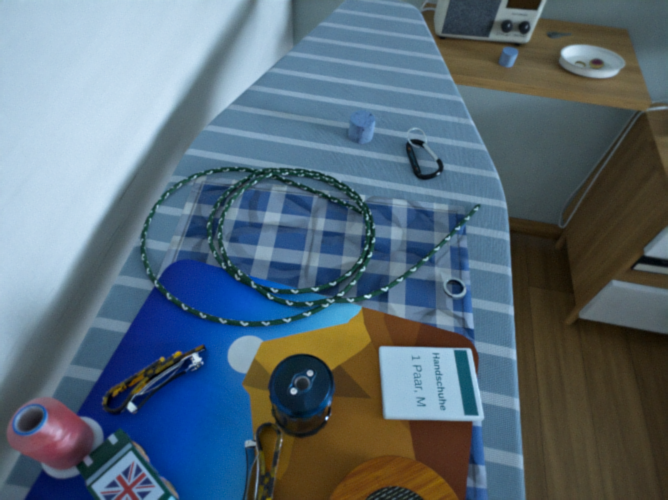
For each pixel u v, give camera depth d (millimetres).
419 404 379
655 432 1268
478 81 945
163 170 615
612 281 1184
